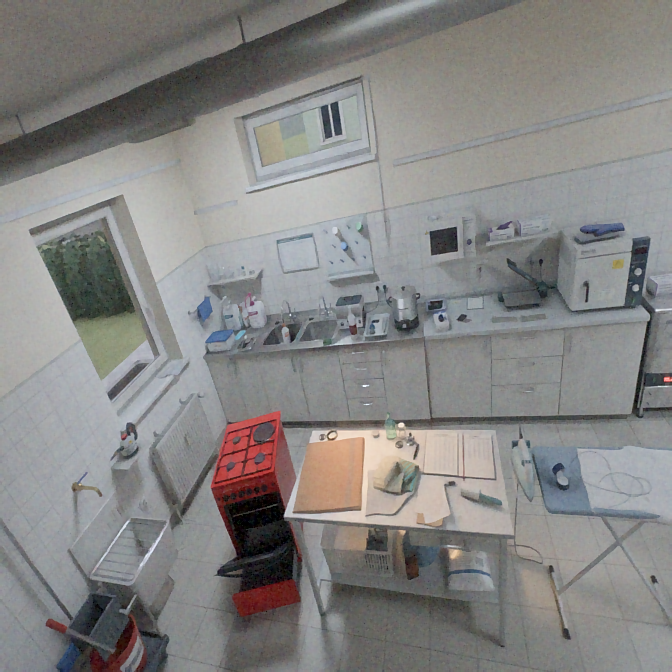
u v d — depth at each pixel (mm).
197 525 3522
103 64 1553
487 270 3576
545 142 3037
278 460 2751
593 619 2224
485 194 3310
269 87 1516
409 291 3457
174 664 2612
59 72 1478
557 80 2855
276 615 2701
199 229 4218
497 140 3119
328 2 1687
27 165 1956
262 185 3771
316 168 3637
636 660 2036
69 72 1517
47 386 2538
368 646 2404
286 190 3775
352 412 3941
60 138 1823
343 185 3605
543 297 3351
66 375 2667
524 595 2410
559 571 2468
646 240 2687
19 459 2351
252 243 4125
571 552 2540
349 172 3540
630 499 1766
